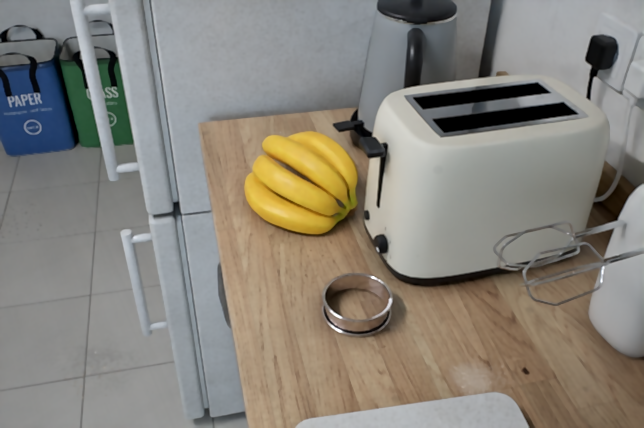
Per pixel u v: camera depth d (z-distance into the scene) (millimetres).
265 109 1157
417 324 723
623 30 845
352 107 1196
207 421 1668
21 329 1918
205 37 1055
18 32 2693
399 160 704
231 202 909
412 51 859
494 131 693
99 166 2651
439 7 919
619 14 863
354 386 653
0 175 2588
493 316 735
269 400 638
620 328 672
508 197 717
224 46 1071
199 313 1412
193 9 1024
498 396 623
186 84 1095
